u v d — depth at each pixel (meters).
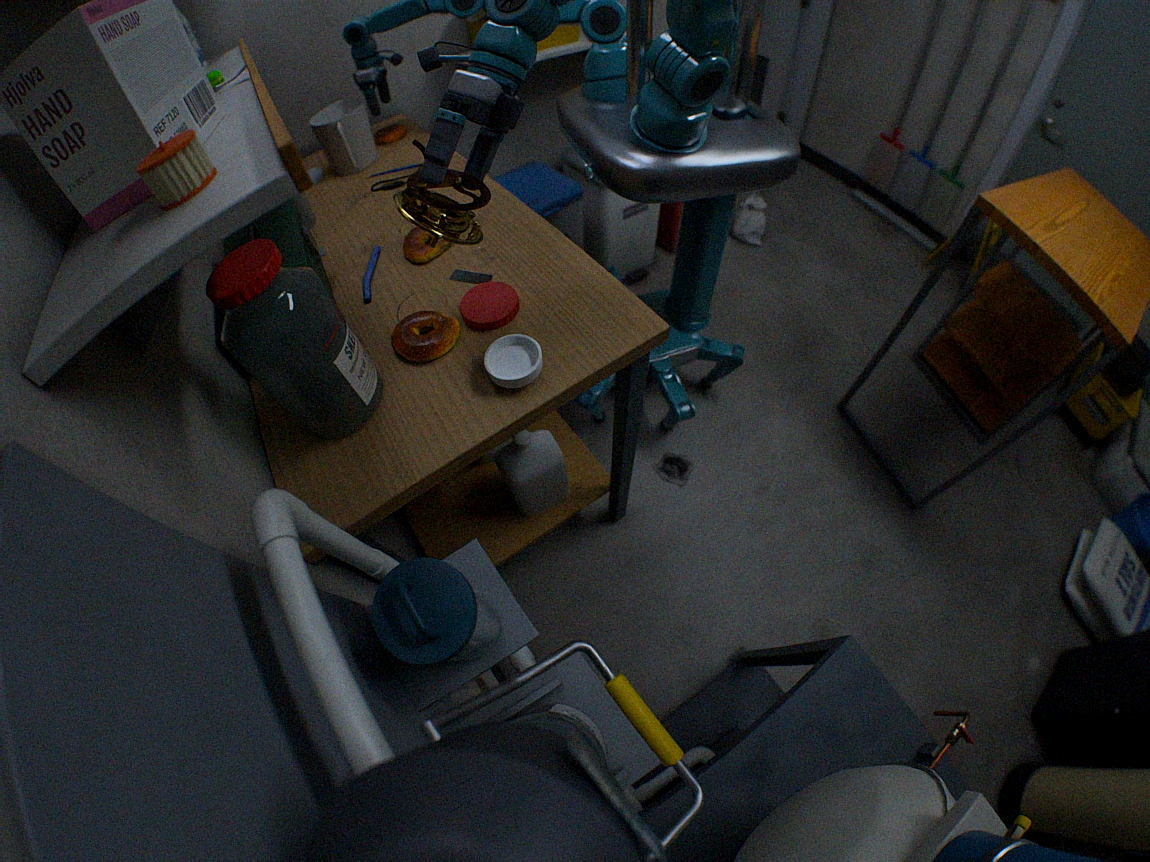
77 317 0.194
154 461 0.317
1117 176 0.964
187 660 0.221
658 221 1.978
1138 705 0.508
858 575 1.279
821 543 1.346
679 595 1.309
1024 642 1.056
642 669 1.209
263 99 0.297
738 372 1.695
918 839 0.235
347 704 0.227
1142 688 0.530
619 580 1.346
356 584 0.663
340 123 0.865
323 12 0.828
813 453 1.507
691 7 0.459
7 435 0.153
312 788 0.248
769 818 0.402
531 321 0.683
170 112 0.252
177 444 0.371
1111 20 0.575
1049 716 0.835
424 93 1.196
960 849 0.182
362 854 0.126
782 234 2.112
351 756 0.209
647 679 1.193
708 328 1.811
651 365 1.446
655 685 1.182
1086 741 0.678
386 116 1.185
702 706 1.075
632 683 1.190
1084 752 0.685
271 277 0.399
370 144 0.973
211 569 0.311
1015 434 0.885
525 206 0.840
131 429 0.300
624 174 0.759
